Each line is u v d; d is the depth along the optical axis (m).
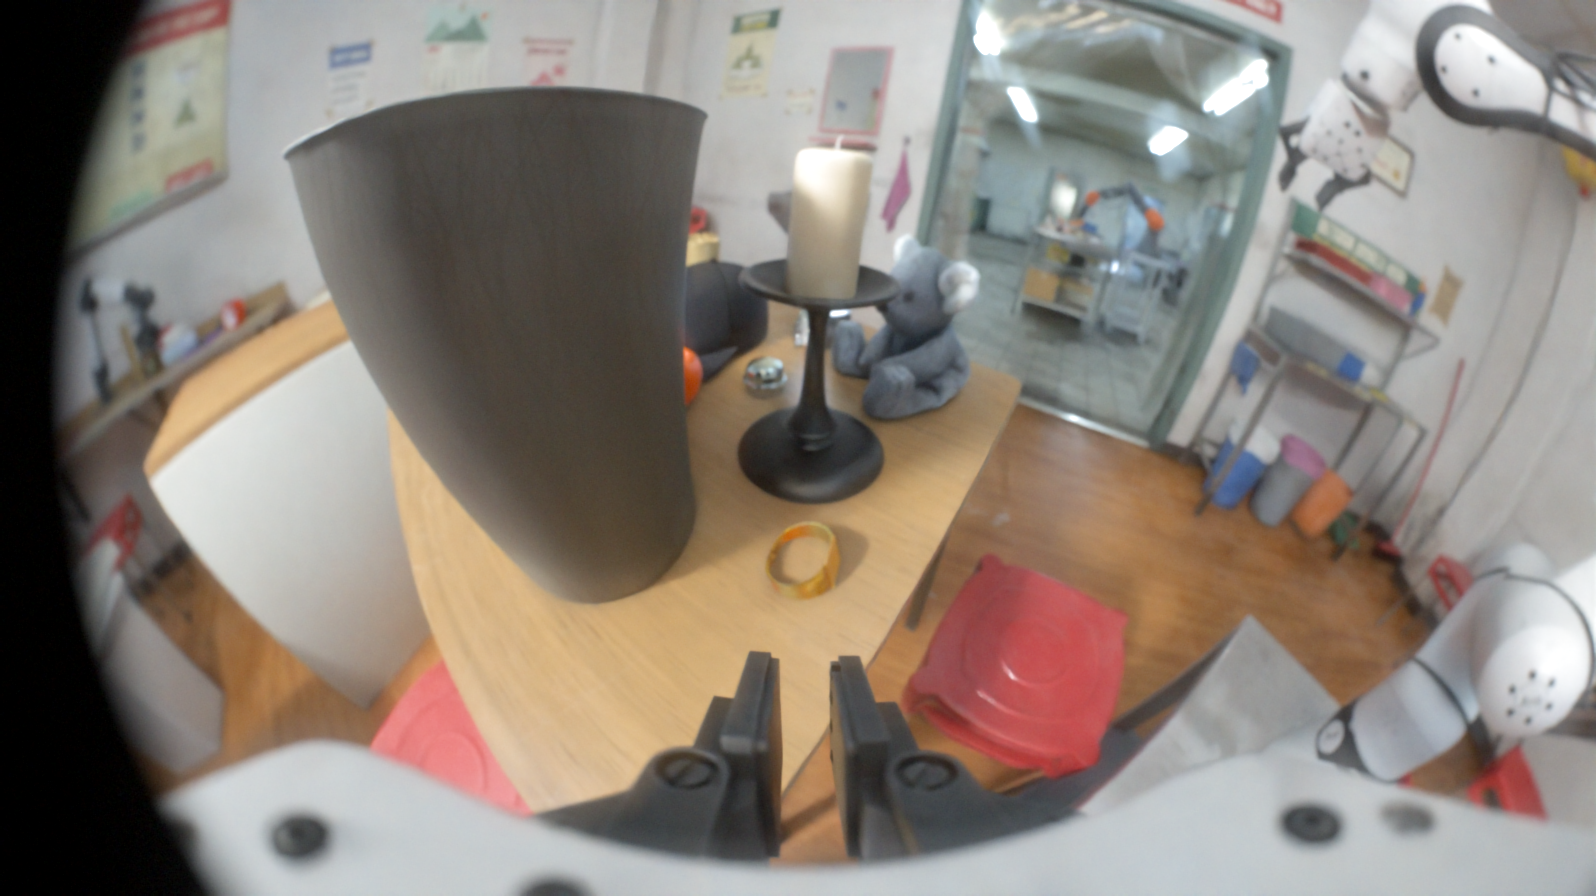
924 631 0.971
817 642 0.234
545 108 0.077
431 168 0.052
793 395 0.487
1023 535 1.341
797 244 0.282
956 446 0.459
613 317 0.150
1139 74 3.268
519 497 0.131
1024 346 2.947
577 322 0.130
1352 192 1.062
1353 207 1.087
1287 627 1.000
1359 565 1.283
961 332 2.943
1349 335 1.313
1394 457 1.352
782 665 0.214
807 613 0.252
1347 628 0.951
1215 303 1.581
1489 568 0.111
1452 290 0.901
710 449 0.373
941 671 0.471
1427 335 0.918
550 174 0.092
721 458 0.366
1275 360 1.546
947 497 0.384
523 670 0.141
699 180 2.317
